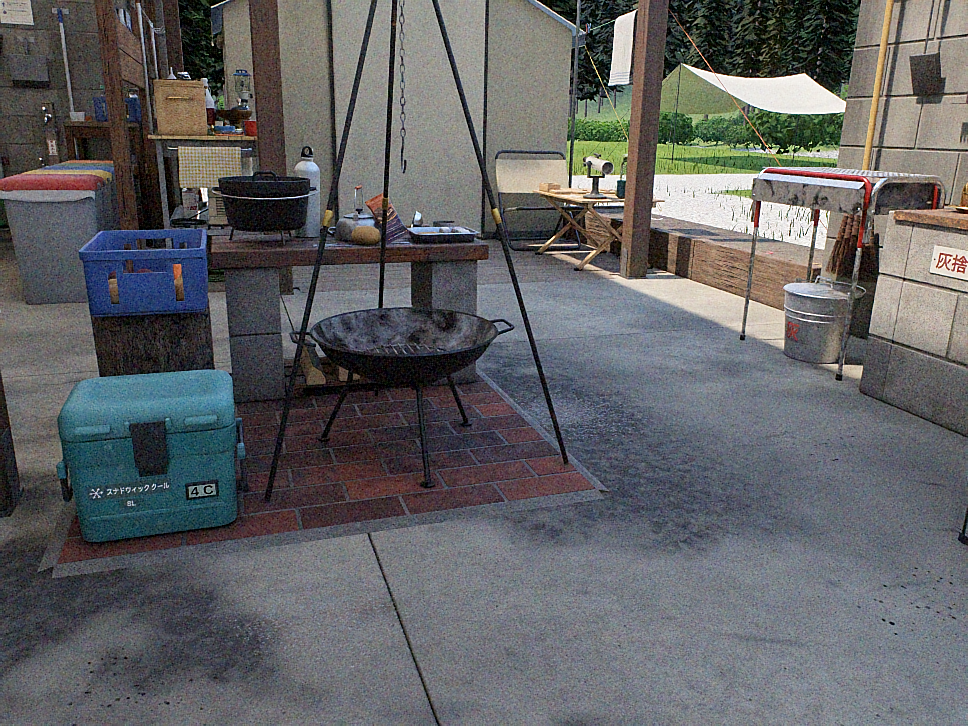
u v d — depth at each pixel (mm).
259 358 2289
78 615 1323
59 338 2980
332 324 2009
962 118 2743
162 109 3631
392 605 1373
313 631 1296
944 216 2213
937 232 2243
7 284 3914
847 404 2454
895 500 1813
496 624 1326
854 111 3204
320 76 5113
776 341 3182
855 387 2622
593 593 1421
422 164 5476
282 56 5004
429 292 2435
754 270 3911
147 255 1710
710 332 3300
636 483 1869
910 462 2027
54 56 5803
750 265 3098
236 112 4027
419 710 1127
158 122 3641
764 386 2610
